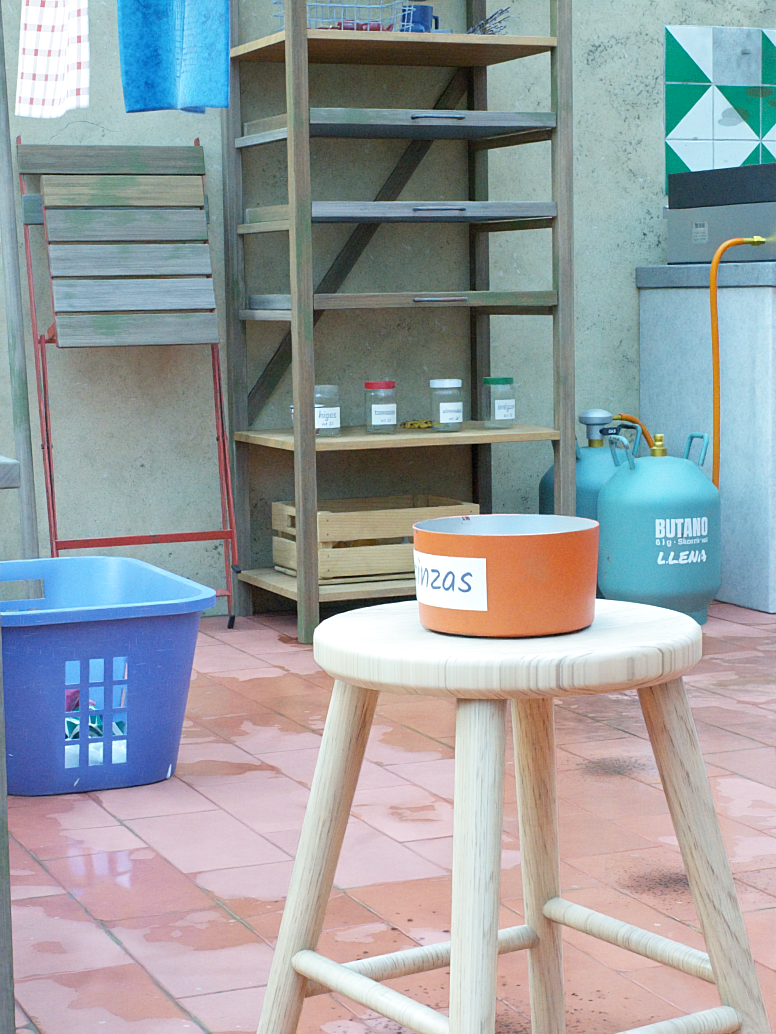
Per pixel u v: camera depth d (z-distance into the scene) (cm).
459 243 479.0
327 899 167.0
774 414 449.7
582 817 284.0
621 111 491.7
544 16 482.0
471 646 152.3
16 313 423.4
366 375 473.3
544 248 487.2
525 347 487.6
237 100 451.6
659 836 273.6
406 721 348.6
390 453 477.2
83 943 232.9
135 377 452.8
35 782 300.0
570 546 155.9
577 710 355.1
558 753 323.1
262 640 431.2
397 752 325.7
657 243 498.3
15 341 423.2
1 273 440.0
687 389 479.7
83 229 431.5
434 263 477.1
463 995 147.0
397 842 273.4
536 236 486.1
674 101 496.4
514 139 452.6
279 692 375.5
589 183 490.1
